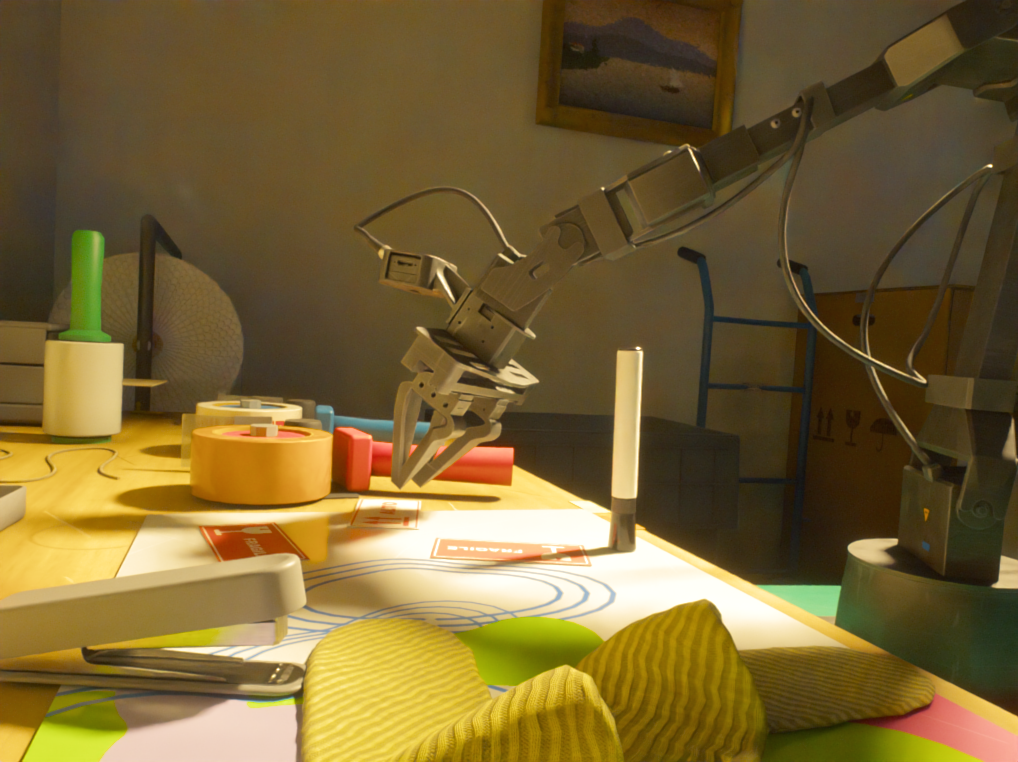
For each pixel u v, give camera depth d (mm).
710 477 1695
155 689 294
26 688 295
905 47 514
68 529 522
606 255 554
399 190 2141
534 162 2258
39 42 1682
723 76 2411
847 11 2564
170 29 1937
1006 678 497
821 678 334
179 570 312
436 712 283
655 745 269
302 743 260
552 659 348
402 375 2177
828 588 770
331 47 2060
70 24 1868
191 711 282
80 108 1886
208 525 544
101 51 1892
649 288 2402
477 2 2175
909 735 296
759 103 2482
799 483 2301
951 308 2005
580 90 2277
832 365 2384
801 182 2552
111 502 608
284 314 2067
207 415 843
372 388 2153
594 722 215
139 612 293
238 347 1423
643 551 548
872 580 535
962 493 506
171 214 1965
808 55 2528
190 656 316
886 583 525
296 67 2036
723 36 2397
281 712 285
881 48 2617
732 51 2400
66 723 268
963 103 2743
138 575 314
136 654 316
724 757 263
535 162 2259
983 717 320
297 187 2056
